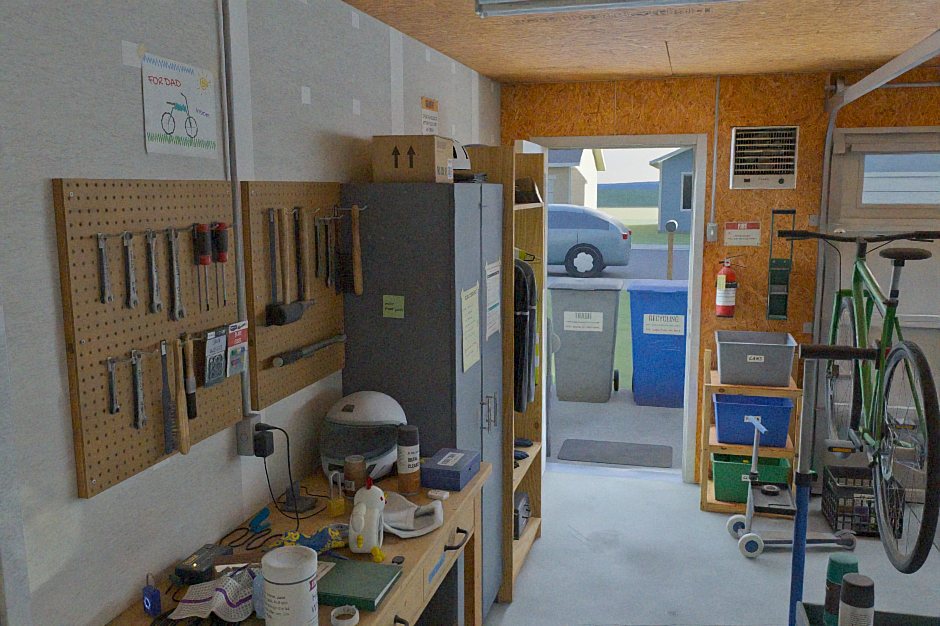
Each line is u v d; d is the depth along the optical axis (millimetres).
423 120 3617
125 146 1739
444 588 2882
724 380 4505
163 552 1916
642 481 5073
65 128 1573
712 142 4719
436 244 2701
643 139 4802
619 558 4023
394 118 3272
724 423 4533
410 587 2049
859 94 3601
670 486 4986
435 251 2705
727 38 3492
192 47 1956
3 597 1452
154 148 1827
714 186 4729
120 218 1695
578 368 6894
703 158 4730
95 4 1639
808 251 4670
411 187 2694
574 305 6789
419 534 2156
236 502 2221
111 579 1745
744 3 2825
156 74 1828
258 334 2265
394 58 3249
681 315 6574
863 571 3873
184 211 1907
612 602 3597
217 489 2128
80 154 1613
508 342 3430
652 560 3999
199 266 1973
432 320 2744
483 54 3878
